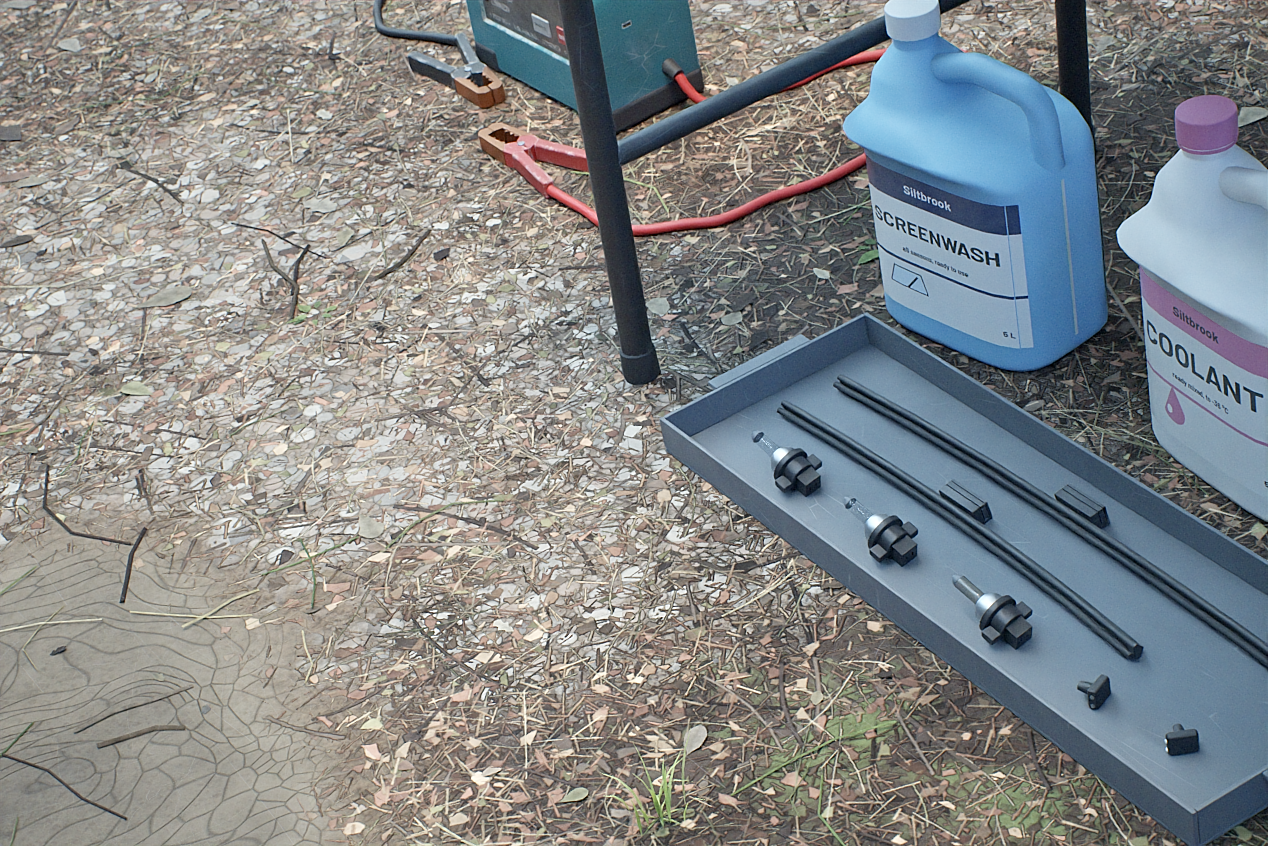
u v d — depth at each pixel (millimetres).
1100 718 2008
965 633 2110
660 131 2364
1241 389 2102
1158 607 2097
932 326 2428
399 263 2716
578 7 2253
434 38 3098
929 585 2165
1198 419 2176
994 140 2310
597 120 2315
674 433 2347
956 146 2307
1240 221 2114
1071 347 2385
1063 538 2184
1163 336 2174
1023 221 2291
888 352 2431
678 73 2851
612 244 2388
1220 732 1975
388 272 2708
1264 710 1986
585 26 2264
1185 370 2164
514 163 2827
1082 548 2170
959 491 2222
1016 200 2280
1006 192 2278
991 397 2309
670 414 2364
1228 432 2143
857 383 2383
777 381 2413
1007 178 2281
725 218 2669
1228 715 1988
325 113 3008
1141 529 2176
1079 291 2365
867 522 2199
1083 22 2571
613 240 2386
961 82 2324
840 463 2316
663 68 2856
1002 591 2143
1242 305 2060
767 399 2412
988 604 2088
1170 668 2039
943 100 2340
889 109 2349
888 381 2402
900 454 2312
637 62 2836
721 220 2668
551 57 2894
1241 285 2073
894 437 2333
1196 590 2105
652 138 2360
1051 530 2195
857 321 2435
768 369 2402
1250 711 1988
